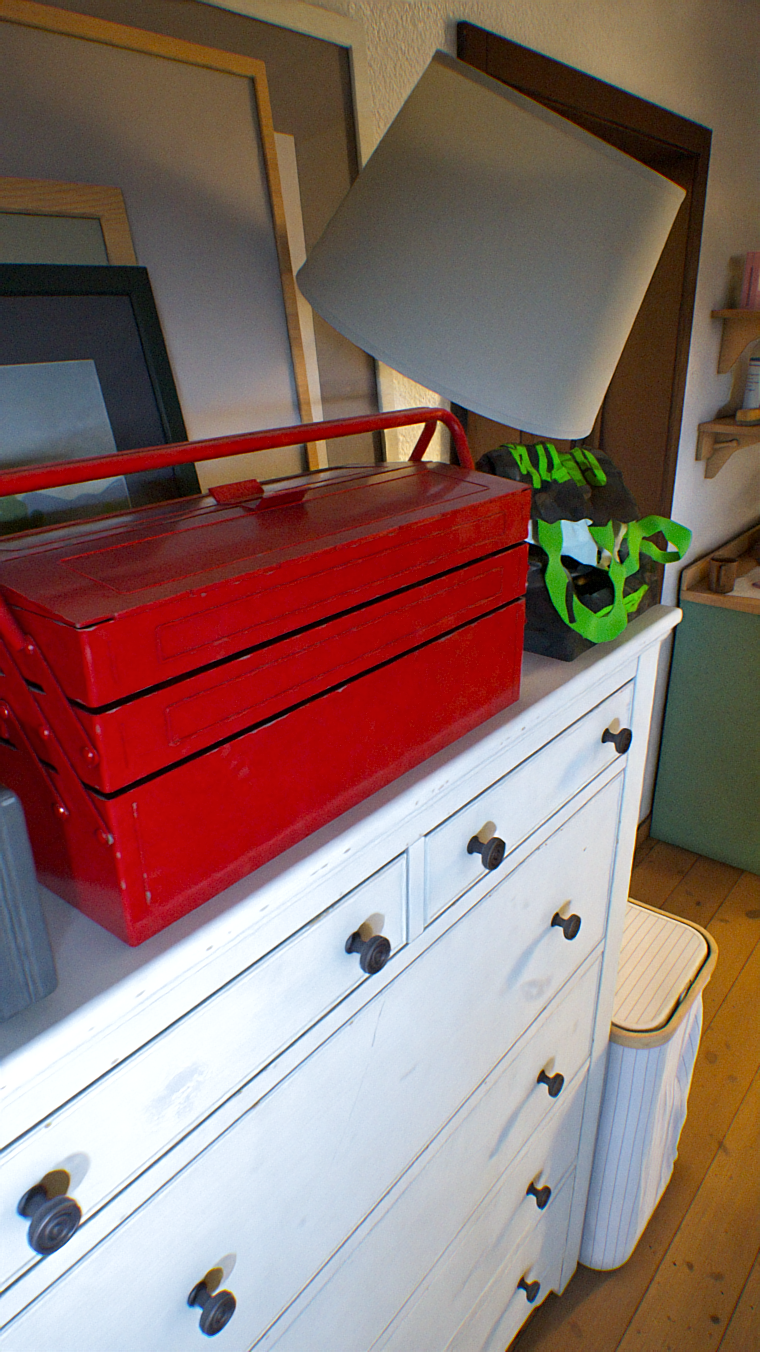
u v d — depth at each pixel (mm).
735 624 2502
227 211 938
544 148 756
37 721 483
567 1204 1418
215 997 571
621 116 1653
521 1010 1022
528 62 1380
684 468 2406
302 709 576
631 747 1094
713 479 2623
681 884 2670
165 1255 594
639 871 2737
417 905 756
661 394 2217
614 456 2351
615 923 1223
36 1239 456
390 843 696
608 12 1559
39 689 480
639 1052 1356
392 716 662
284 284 1009
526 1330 1485
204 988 558
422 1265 977
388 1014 765
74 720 455
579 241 794
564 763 942
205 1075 582
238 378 977
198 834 526
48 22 754
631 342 2223
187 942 514
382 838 664
